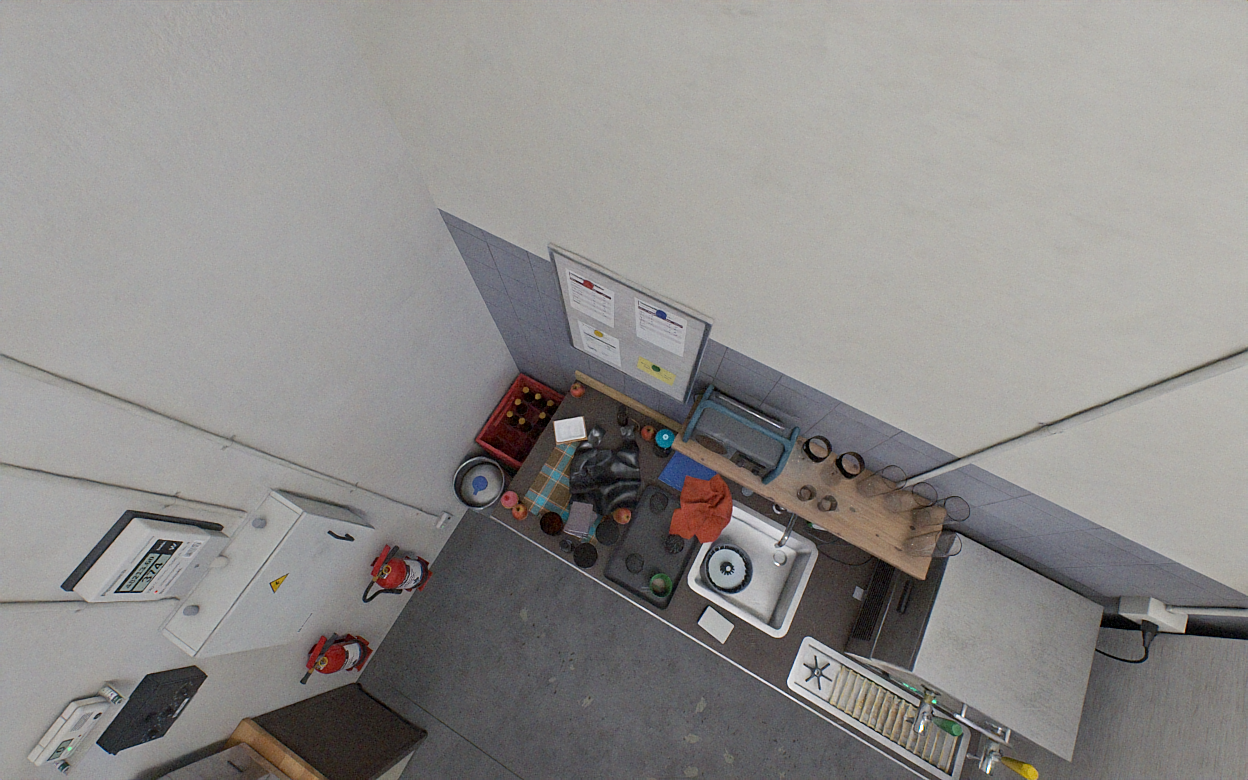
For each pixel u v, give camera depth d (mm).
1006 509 1308
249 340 1143
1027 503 1233
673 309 1270
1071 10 472
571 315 1629
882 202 740
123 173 804
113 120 765
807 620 1834
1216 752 1111
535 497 2001
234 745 1786
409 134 1234
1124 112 515
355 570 2063
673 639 2648
